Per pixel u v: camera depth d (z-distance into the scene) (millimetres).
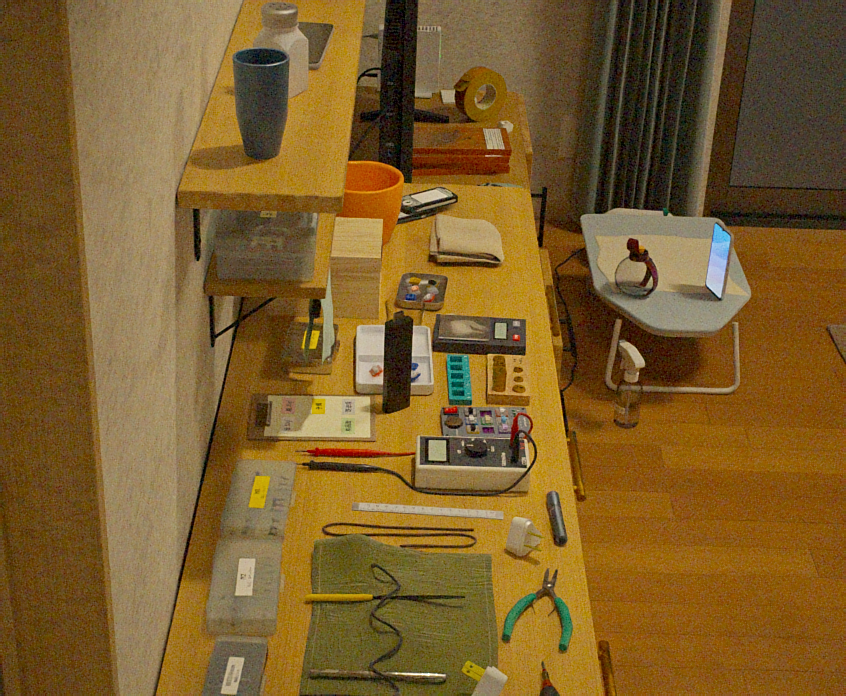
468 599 1571
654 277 3465
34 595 1147
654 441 3348
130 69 1219
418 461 1738
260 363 1975
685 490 3189
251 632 1517
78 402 1066
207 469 1761
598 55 3992
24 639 1168
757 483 3221
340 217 2151
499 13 4046
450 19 4054
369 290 2068
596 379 3571
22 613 1156
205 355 1757
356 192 2210
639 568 2952
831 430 3415
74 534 1120
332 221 1868
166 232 1434
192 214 1608
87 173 1067
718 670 2706
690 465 3271
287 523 1676
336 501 1716
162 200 1404
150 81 1316
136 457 1309
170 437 1504
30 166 980
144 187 1304
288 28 1668
